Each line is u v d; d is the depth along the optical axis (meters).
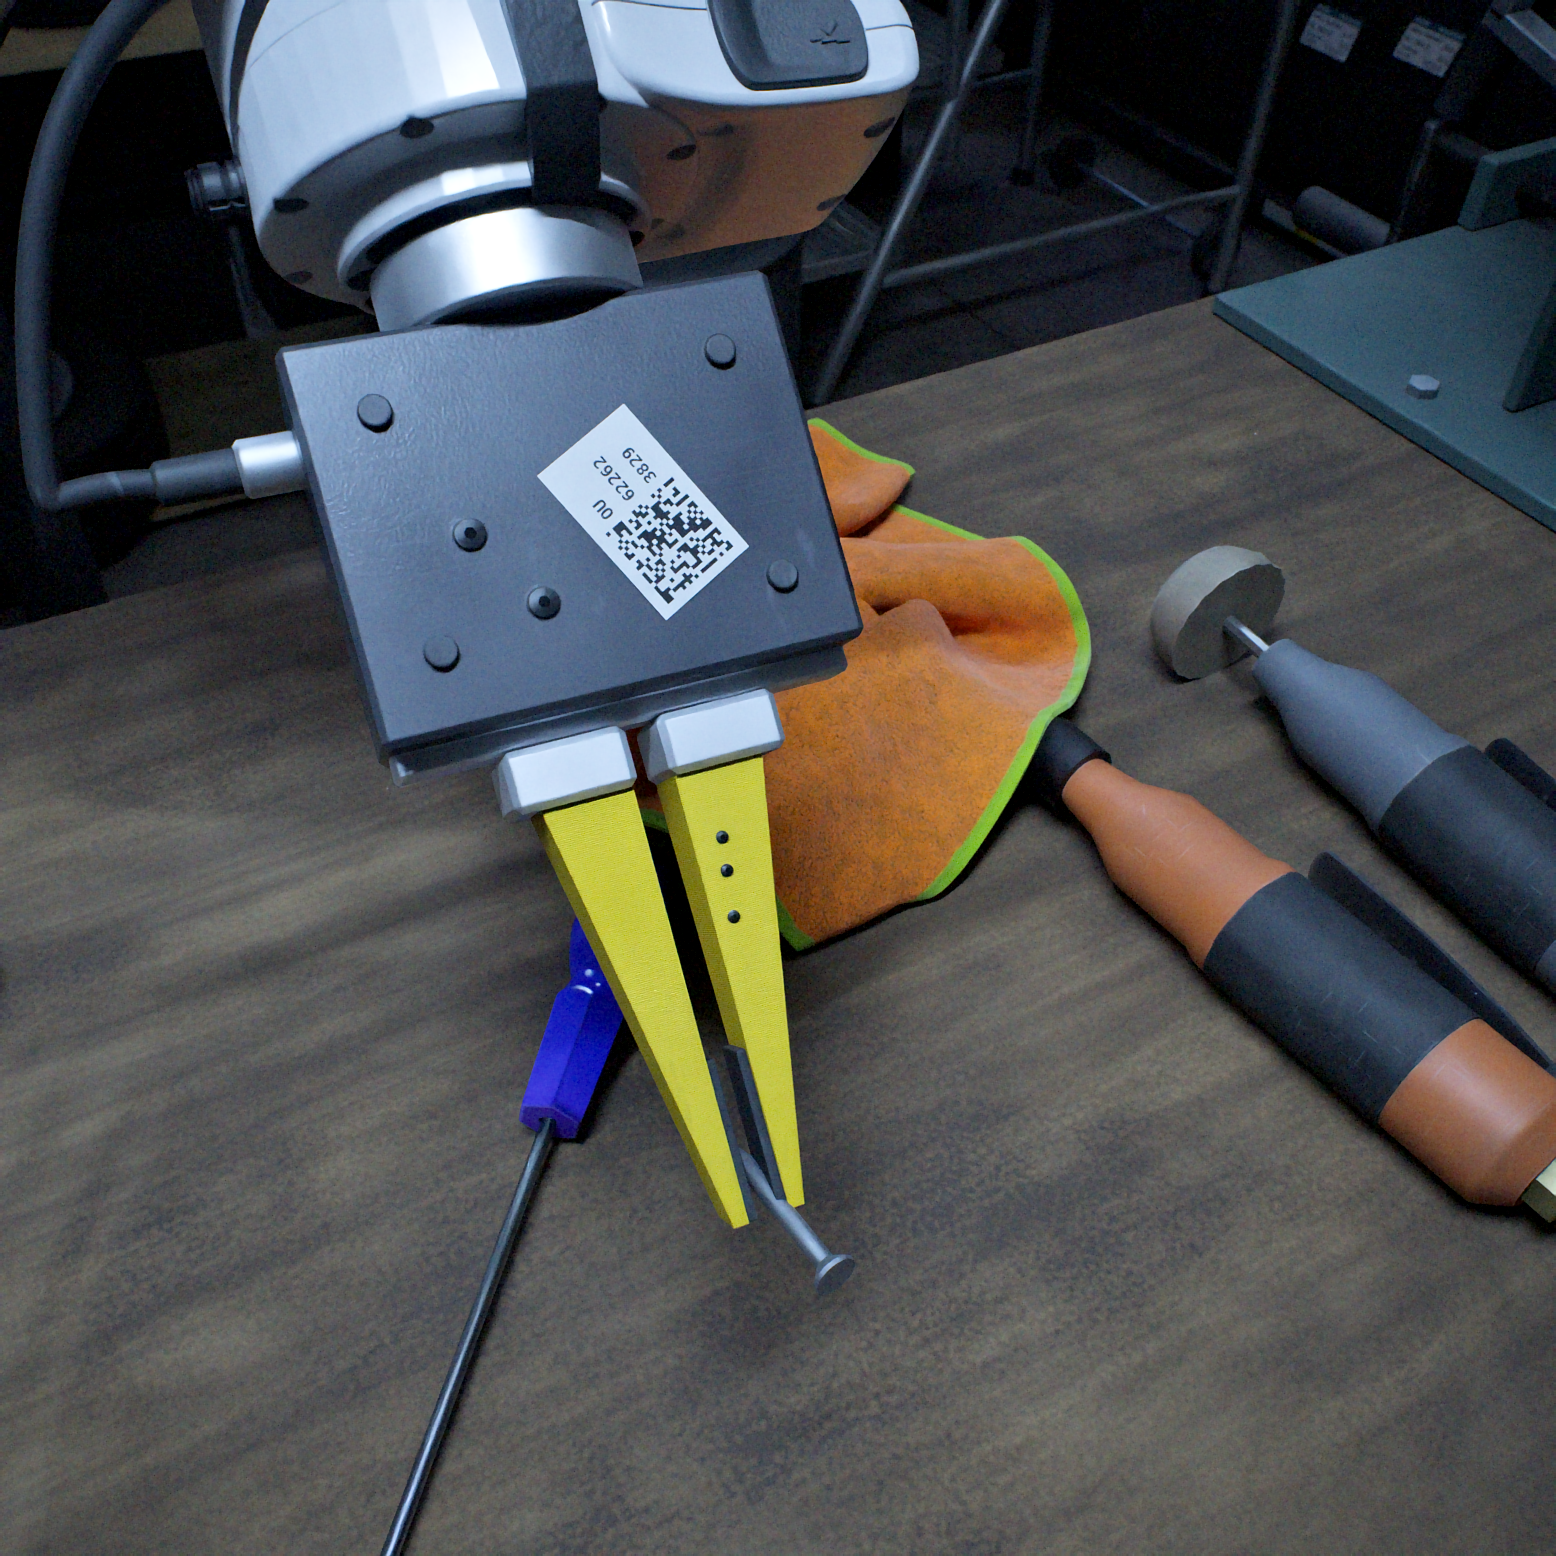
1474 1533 0.338
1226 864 0.428
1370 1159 0.403
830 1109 0.409
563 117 0.266
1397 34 2.380
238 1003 0.428
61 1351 0.357
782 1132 0.294
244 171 0.284
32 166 0.258
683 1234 0.382
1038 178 2.996
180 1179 0.389
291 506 2.141
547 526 0.282
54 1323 0.362
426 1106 0.406
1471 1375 0.363
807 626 0.294
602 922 0.286
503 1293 0.369
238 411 2.223
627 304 0.290
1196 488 0.627
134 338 2.379
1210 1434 0.351
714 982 0.305
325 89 0.262
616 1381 0.355
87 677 0.524
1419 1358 0.365
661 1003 0.289
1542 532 0.611
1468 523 0.614
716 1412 0.351
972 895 0.465
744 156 0.305
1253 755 0.513
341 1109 0.405
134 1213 0.382
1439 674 0.546
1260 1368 0.362
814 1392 0.354
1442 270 0.749
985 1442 0.348
